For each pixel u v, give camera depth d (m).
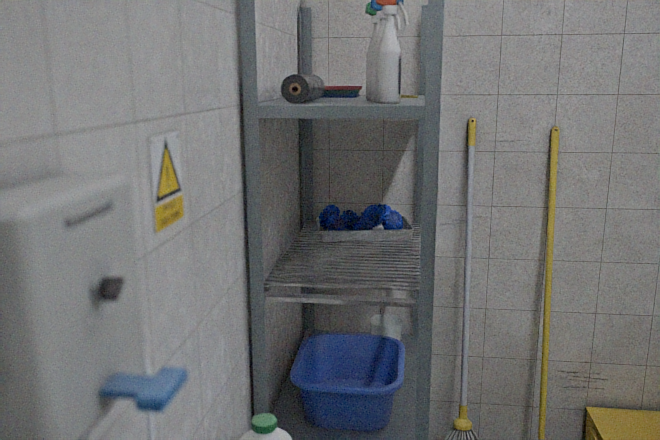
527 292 2.261
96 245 0.590
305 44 2.121
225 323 1.330
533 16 2.043
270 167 1.730
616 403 2.313
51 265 0.516
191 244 1.107
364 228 1.912
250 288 1.494
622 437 2.113
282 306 1.950
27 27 0.618
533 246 2.219
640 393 2.292
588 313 2.249
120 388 0.600
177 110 1.024
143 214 0.902
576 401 2.333
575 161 2.132
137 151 0.876
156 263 0.953
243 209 1.454
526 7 2.040
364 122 2.198
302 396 1.694
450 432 2.237
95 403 0.595
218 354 1.285
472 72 2.110
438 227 2.250
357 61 2.152
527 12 2.043
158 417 0.976
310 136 2.192
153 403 0.575
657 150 2.088
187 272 1.090
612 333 2.254
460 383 2.379
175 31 1.007
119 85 0.817
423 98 1.780
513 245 2.228
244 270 1.477
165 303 0.993
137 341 0.686
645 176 2.112
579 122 2.100
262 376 1.545
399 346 1.863
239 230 1.424
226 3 1.281
